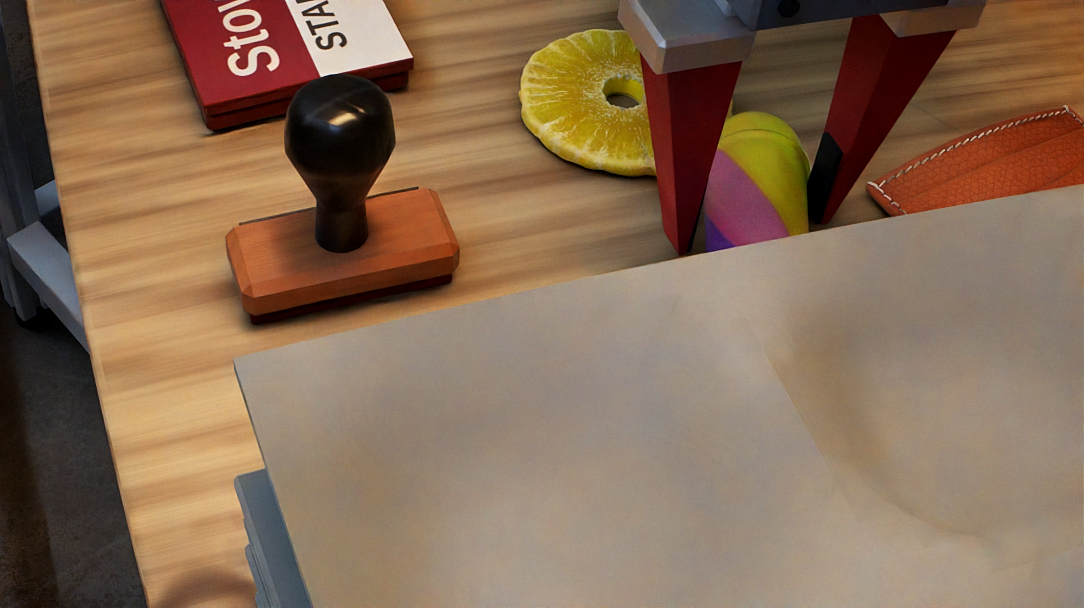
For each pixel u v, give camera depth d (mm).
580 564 330
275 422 309
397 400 327
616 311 335
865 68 468
